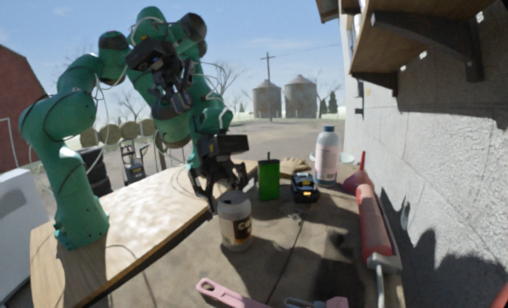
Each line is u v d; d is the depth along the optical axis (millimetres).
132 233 350
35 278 118
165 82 304
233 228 280
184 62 306
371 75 528
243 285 228
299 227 367
